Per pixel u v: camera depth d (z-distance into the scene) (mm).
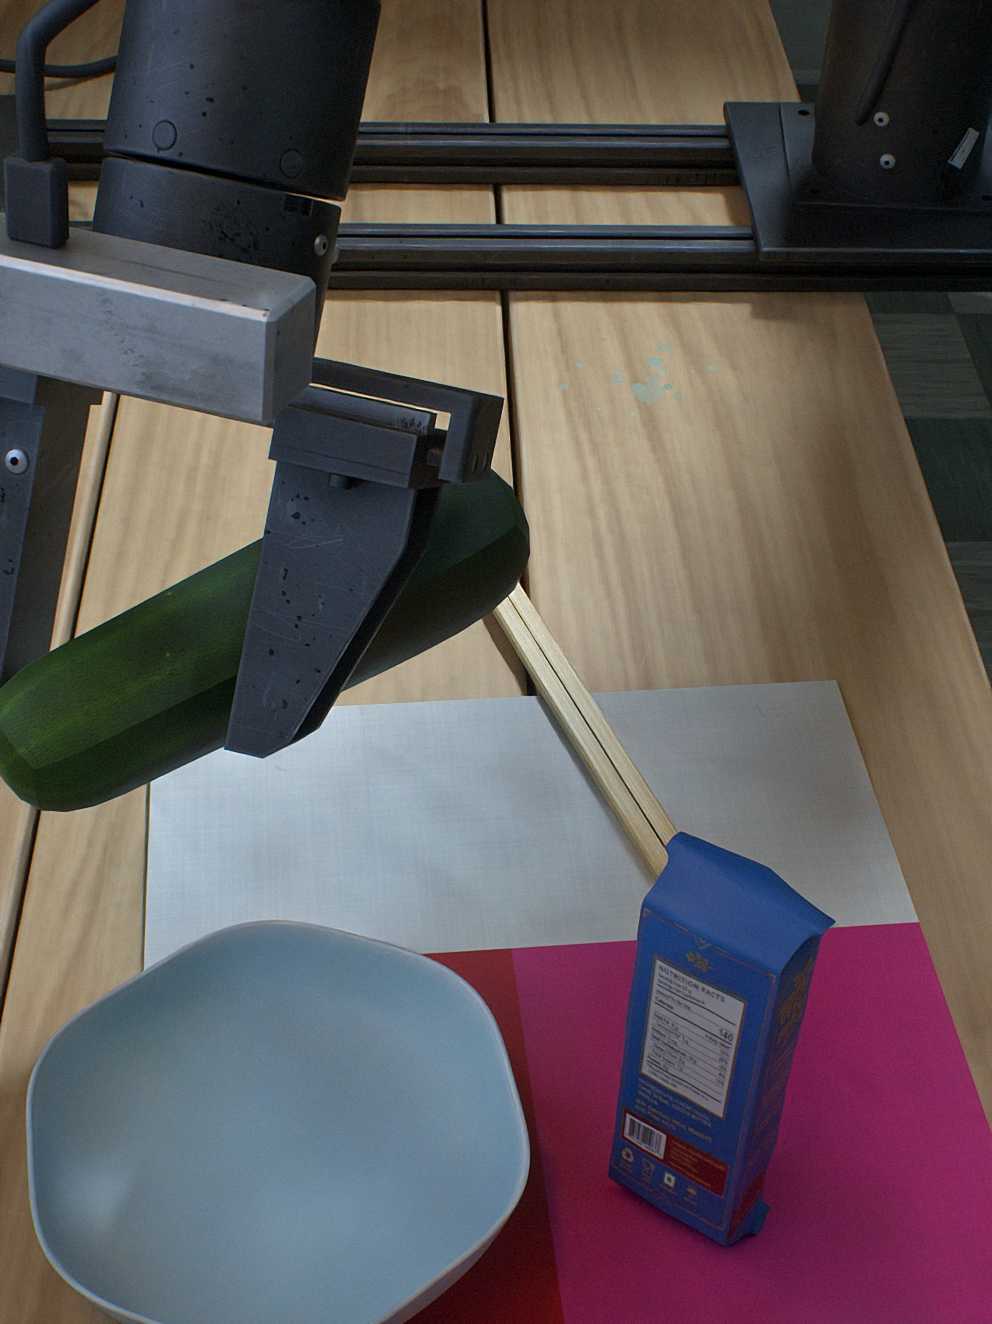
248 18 432
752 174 825
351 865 564
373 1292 450
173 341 401
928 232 793
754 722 612
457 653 637
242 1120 488
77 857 568
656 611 655
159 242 443
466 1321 459
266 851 567
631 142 857
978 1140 499
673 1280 468
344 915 550
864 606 659
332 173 454
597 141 857
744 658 638
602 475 711
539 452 720
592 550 678
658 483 708
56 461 485
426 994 498
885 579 670
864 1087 511
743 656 639
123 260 409
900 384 2336
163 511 689
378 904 553
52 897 556
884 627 651
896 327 2429
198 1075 495
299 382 416
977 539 2118
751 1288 467
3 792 586
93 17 987
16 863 567
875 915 554
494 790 588
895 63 765
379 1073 497
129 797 586
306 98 441
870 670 635
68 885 560
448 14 999
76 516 686
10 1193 485
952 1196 487
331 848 569
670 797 587
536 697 618
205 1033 502
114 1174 472
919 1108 506
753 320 790
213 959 503
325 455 450
